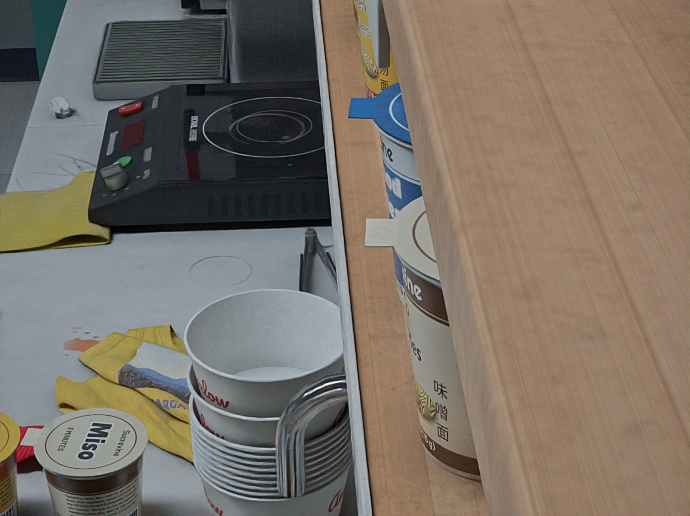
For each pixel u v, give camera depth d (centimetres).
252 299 131.9
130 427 129.7
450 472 67.3
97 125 209.6
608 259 19.7
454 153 22.5
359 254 84.5
